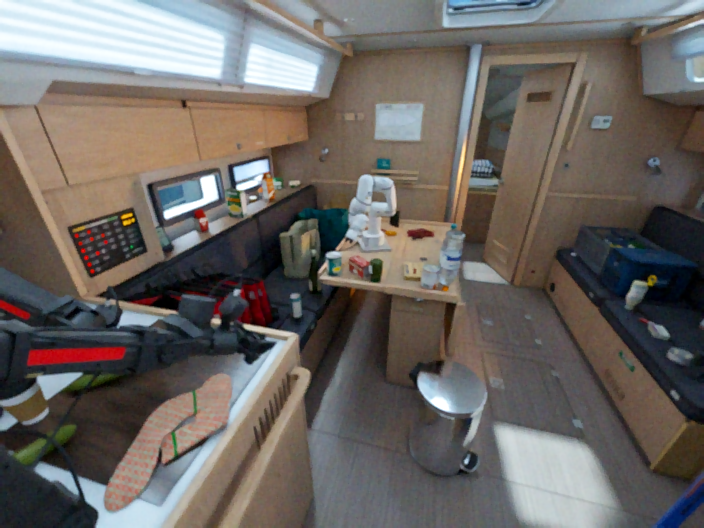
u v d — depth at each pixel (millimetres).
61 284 1077
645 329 1645
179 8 1050
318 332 1905
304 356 1706
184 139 1442
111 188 1157
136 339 447
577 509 1280
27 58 755
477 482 1373
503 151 4558
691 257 1957
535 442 1541
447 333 1680
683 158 2195
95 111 1056
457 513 1266
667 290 1865
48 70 822
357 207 1666
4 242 1055
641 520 1246
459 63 2292
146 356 461
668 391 1362
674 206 2336
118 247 1208
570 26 1735
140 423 658
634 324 1687
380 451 1498
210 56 1268
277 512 919
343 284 1572
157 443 599
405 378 1832
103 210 1138
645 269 1838
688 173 2226
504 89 3907
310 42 1903
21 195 924
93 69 919
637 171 2299
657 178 2286
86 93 1034
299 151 2917
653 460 1412
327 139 2797
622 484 1367
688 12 1494
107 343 364
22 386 618
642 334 1612
